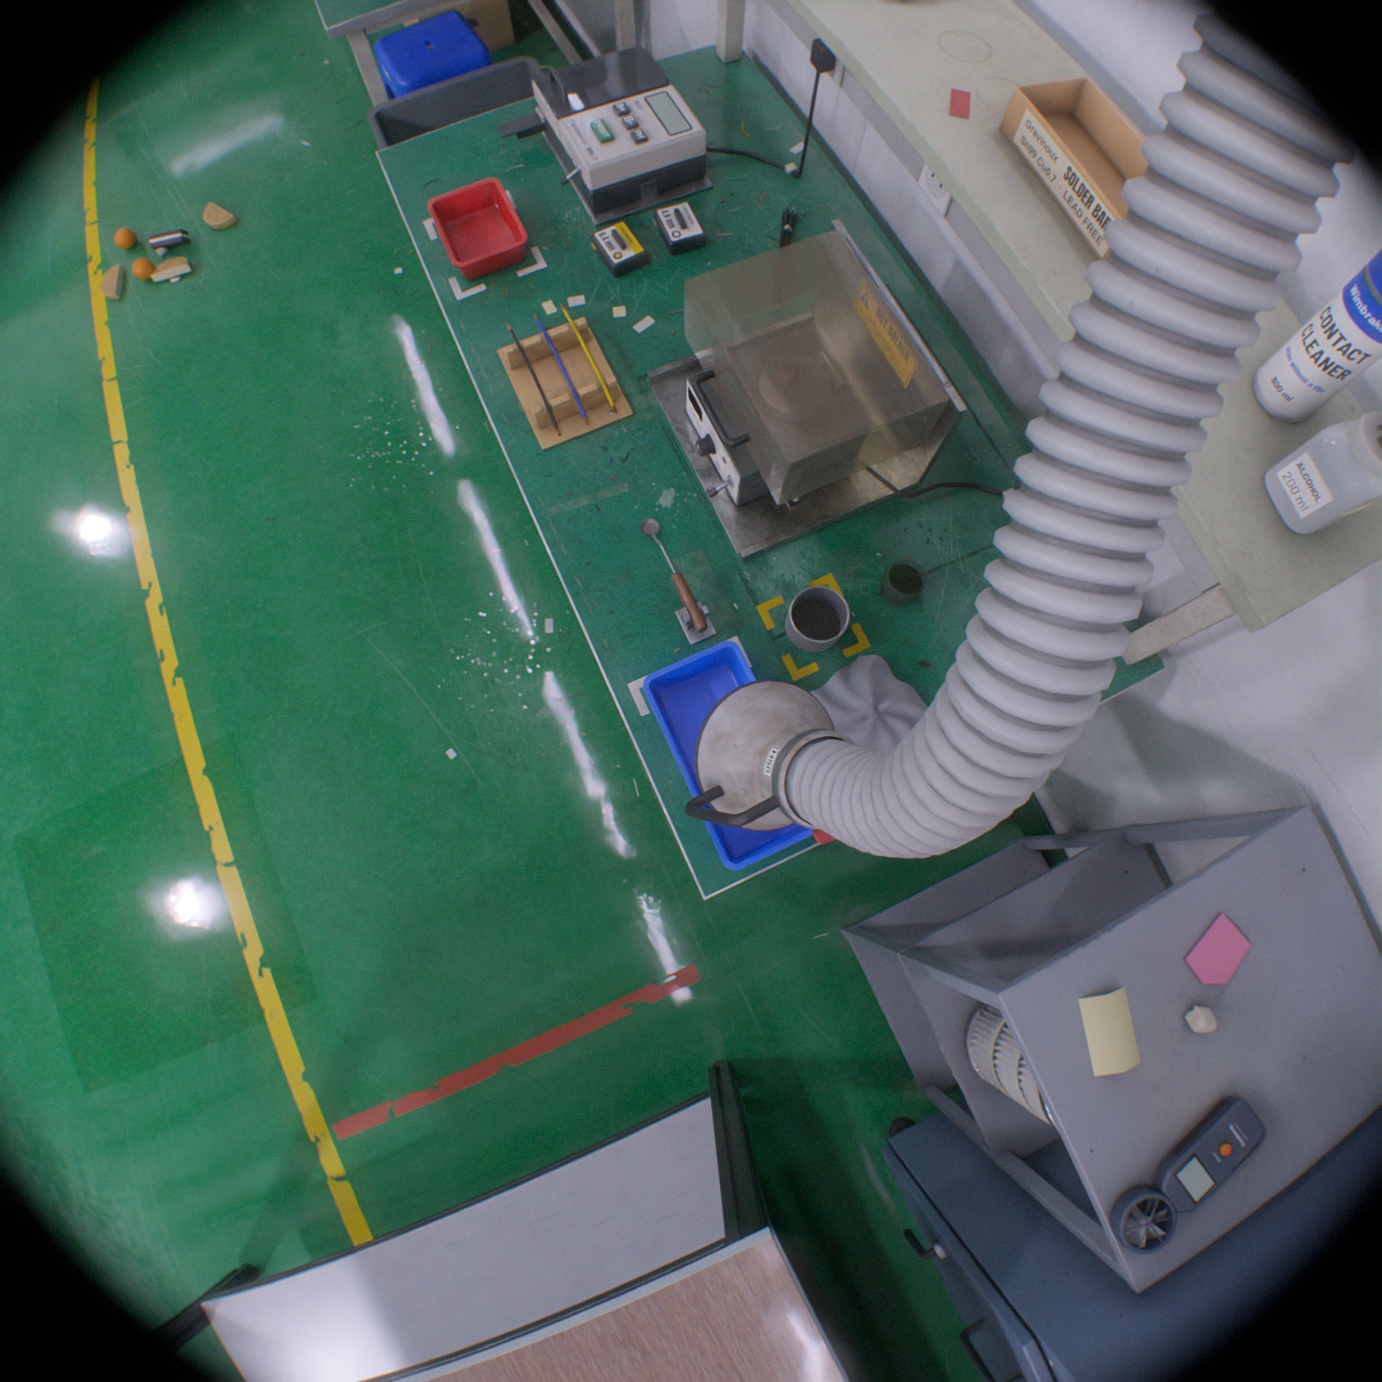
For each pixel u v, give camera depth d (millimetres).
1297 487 507
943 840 495
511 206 1164
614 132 1138
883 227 1265
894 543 1076
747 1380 734
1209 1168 741
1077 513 347
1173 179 266
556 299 1175
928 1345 1477
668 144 1136
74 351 2091
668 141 1134
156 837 1736
